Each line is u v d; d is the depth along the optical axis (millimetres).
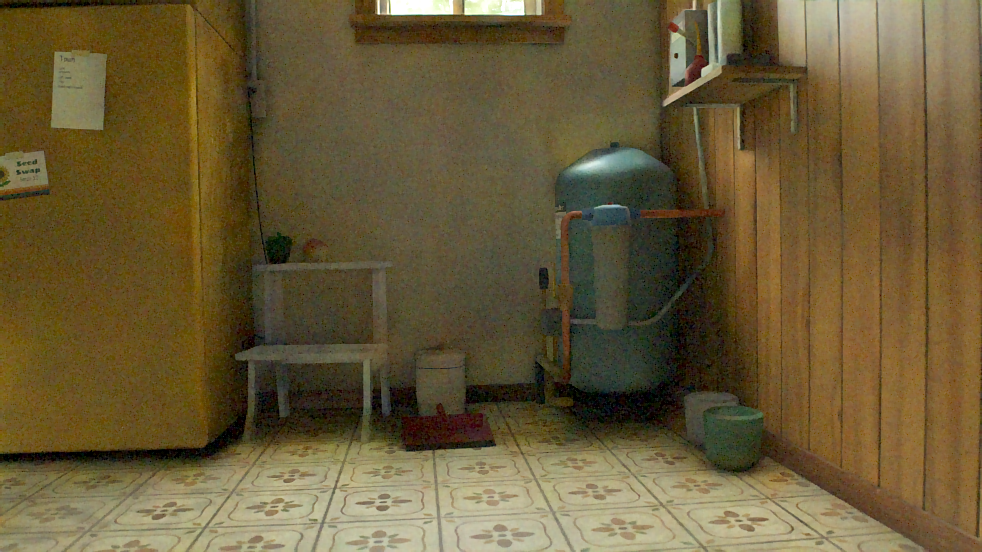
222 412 2155
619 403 2343
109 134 1910
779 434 1877
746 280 2052
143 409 1943
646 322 2230
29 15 1880
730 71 1675
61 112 1896
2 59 1878
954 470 1240
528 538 1418
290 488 1749
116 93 1908
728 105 2033
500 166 2693
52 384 1920
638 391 2349
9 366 1908
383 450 2076
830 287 1625
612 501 1615
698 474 1789
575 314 2362
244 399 2432
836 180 1589
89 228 1914
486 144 2685
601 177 2291
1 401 1910
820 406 1677
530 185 2705
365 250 2662
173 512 1590
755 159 1978
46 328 1914
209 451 2091
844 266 1568
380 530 1474
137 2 1921
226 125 2282
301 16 2612
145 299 1933
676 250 2391
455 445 2100
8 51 1879
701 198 2365
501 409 2581
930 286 1296
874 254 1460
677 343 2402
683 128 2506
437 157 2672
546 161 2707
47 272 1909
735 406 1889
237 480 1816
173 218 1932
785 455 1822
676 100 1984
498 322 2713
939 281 1272
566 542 1394
